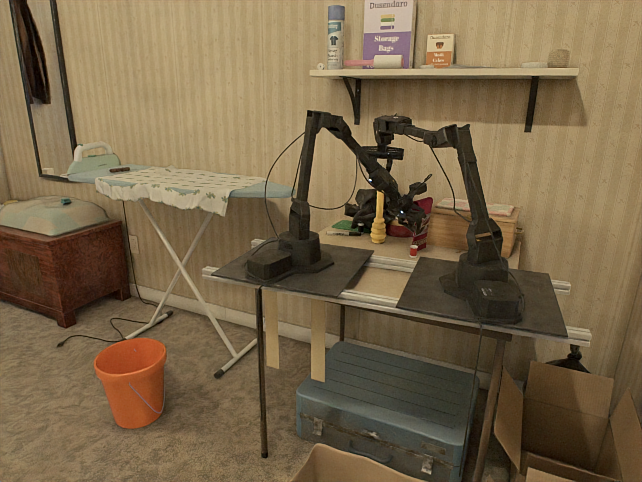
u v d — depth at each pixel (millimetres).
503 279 1098
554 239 1664
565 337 967
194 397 1863
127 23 2236
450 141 1134
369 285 1257
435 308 1043
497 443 1635
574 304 1698
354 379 1675
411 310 1042
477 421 1748
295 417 1757
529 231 1695
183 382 1960
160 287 2686
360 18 1741
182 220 2452
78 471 1474
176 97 2234
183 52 2140
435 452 1402
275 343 1366
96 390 1891
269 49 1943
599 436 1466
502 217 1475
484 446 1164
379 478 1051
